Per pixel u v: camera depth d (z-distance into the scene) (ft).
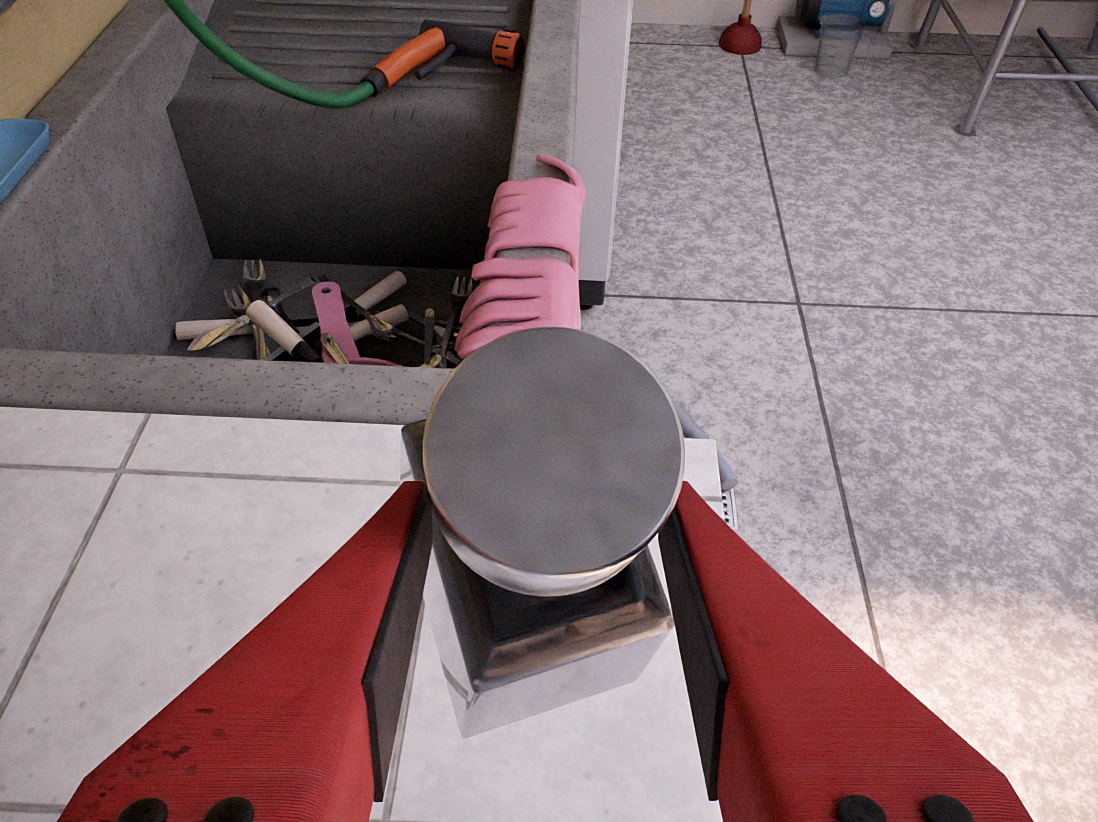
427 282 3.950
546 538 0.430
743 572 0.419
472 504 0.433
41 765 1.420
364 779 0.347
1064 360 6.007
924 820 0.279
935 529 5.017
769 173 7.557
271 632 0.372
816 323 6.224
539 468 0.441
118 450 1.872
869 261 6.730
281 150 3.628
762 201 7.262
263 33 3.821
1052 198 7.365
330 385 2.109
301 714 0.323
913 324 6.235
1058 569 4.850
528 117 3.004
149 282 3.446
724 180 7.469
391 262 4.008
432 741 1.457
